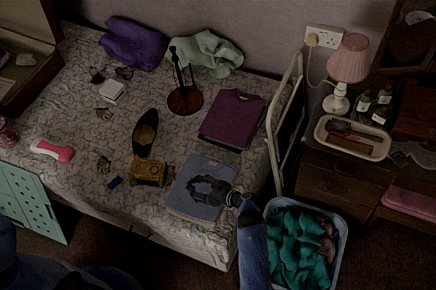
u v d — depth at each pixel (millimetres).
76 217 2242
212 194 1398
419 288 1929
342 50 1314
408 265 1984
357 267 1994
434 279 1946
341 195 1766
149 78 1996
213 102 1793
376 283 1951
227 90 1833
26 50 2143
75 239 2176
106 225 2203
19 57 2054
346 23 1570
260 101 1782
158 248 2114
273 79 1940
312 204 1961
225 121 1725
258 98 1798
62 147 1758
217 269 2034
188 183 1491
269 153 1787
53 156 1754
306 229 1798
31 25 2059
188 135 1800
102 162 1744
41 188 1830
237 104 1780
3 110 1866
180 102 1879
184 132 1811
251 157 1716
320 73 1845
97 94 1966
